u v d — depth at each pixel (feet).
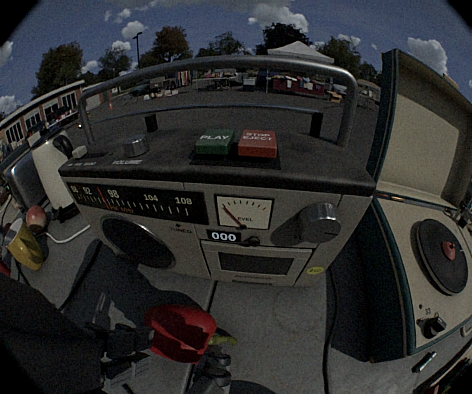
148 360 0.290
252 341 0.561
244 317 0.648
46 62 24.737
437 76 0.376
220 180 0.394
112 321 0.542
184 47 81.940
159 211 0.488
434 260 0.410
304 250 0.536
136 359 0.251
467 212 0.491
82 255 0.797
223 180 0.393
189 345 0.396
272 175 0.375
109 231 0.641
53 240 0.828
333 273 0.777
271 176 0.375
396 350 0.274
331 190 0.375
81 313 0.513
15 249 0.388
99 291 0.648
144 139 0.446
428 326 0.229
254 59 0.378
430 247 0.465
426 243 0.487
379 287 0.567
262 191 0.405
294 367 0.453
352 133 10.557
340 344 0.501
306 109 0.516
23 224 0.513
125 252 0.750
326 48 70.816
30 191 0.943
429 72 0.405
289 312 0.659
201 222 0.494
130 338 0.248
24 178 0.838
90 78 158.650
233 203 0.432
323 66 0.361
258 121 11.047
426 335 0.213
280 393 0.360
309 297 0.708
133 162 0.420
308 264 0.597
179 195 0.436
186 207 0.462
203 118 11.817
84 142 10.460
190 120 11.553
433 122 0.610
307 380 0.394
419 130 0.683
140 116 14.631
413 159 0.784
